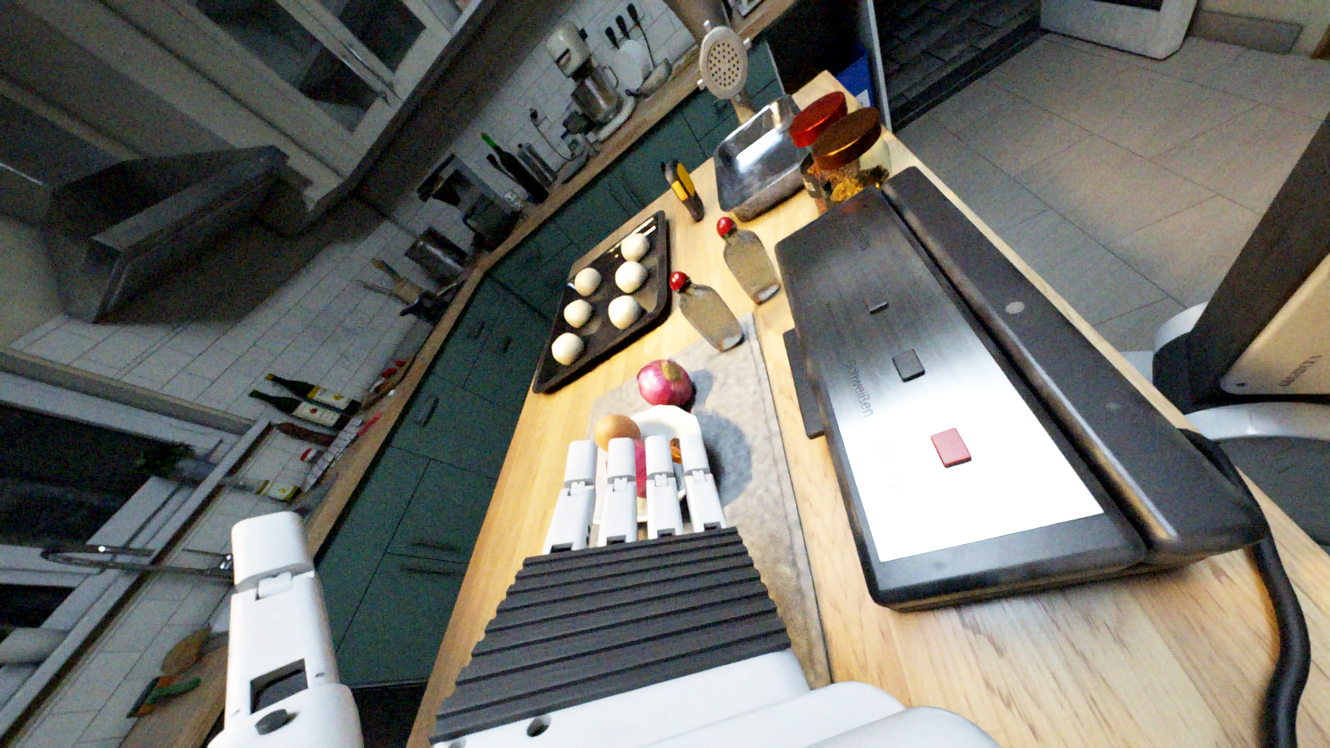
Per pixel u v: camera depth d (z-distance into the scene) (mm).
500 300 1998
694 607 92
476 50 1654
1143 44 1429
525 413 660
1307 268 247
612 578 104
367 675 1078
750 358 402
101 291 1109
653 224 758
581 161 1653
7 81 1215
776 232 510
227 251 1526
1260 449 355
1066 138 1460
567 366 662
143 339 1267
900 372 210
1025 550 147
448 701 66
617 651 79
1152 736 154
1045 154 1477
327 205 1811
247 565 103
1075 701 170
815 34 1734
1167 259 1062
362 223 2033
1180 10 1281
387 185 2040
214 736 833
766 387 368
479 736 63
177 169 1238
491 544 504
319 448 1559
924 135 1960
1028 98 1683
